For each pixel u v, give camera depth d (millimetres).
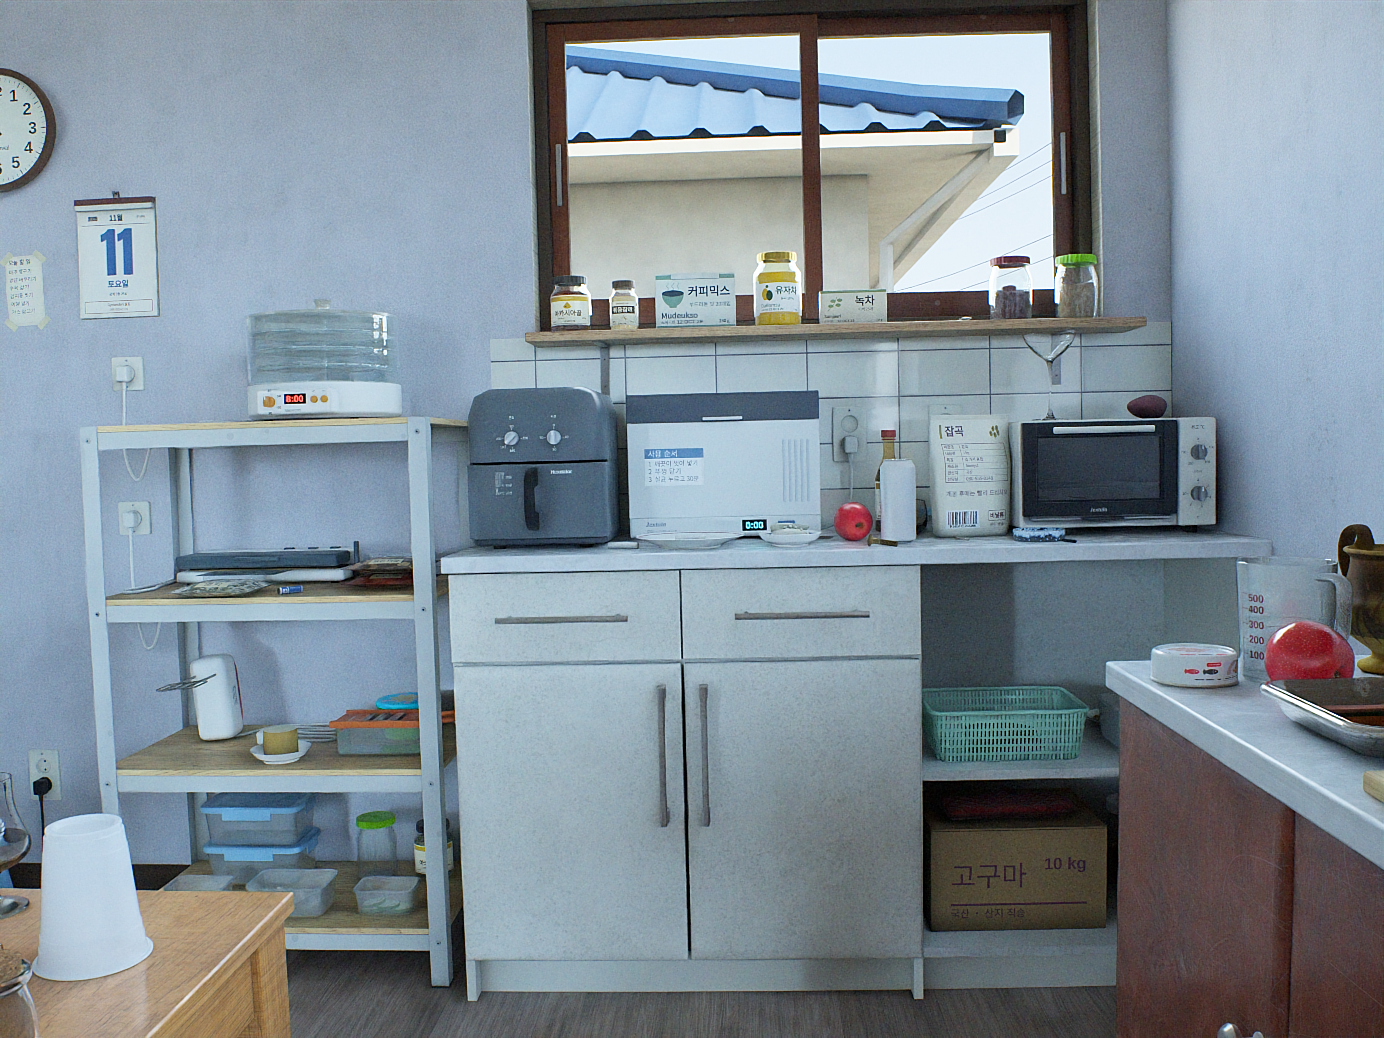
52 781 2707
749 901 2179
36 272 2648
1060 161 2649
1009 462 2325
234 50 2600
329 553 2485
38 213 2641
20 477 2678
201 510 2664
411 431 2230
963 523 2297
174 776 2293
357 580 2345
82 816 2719
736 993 2243
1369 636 1171
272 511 2657
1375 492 1725
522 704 2175
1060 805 2302
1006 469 2318
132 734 2702
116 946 1020
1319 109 1856
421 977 2339
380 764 2311
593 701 2170
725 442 2386
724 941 2186
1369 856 741
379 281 2617
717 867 2178
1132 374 2558
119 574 2681
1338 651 1038
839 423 2583
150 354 2648
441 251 2607
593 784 2179
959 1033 2061
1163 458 2251
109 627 2690
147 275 2631
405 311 2618
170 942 1029
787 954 2183
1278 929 902
